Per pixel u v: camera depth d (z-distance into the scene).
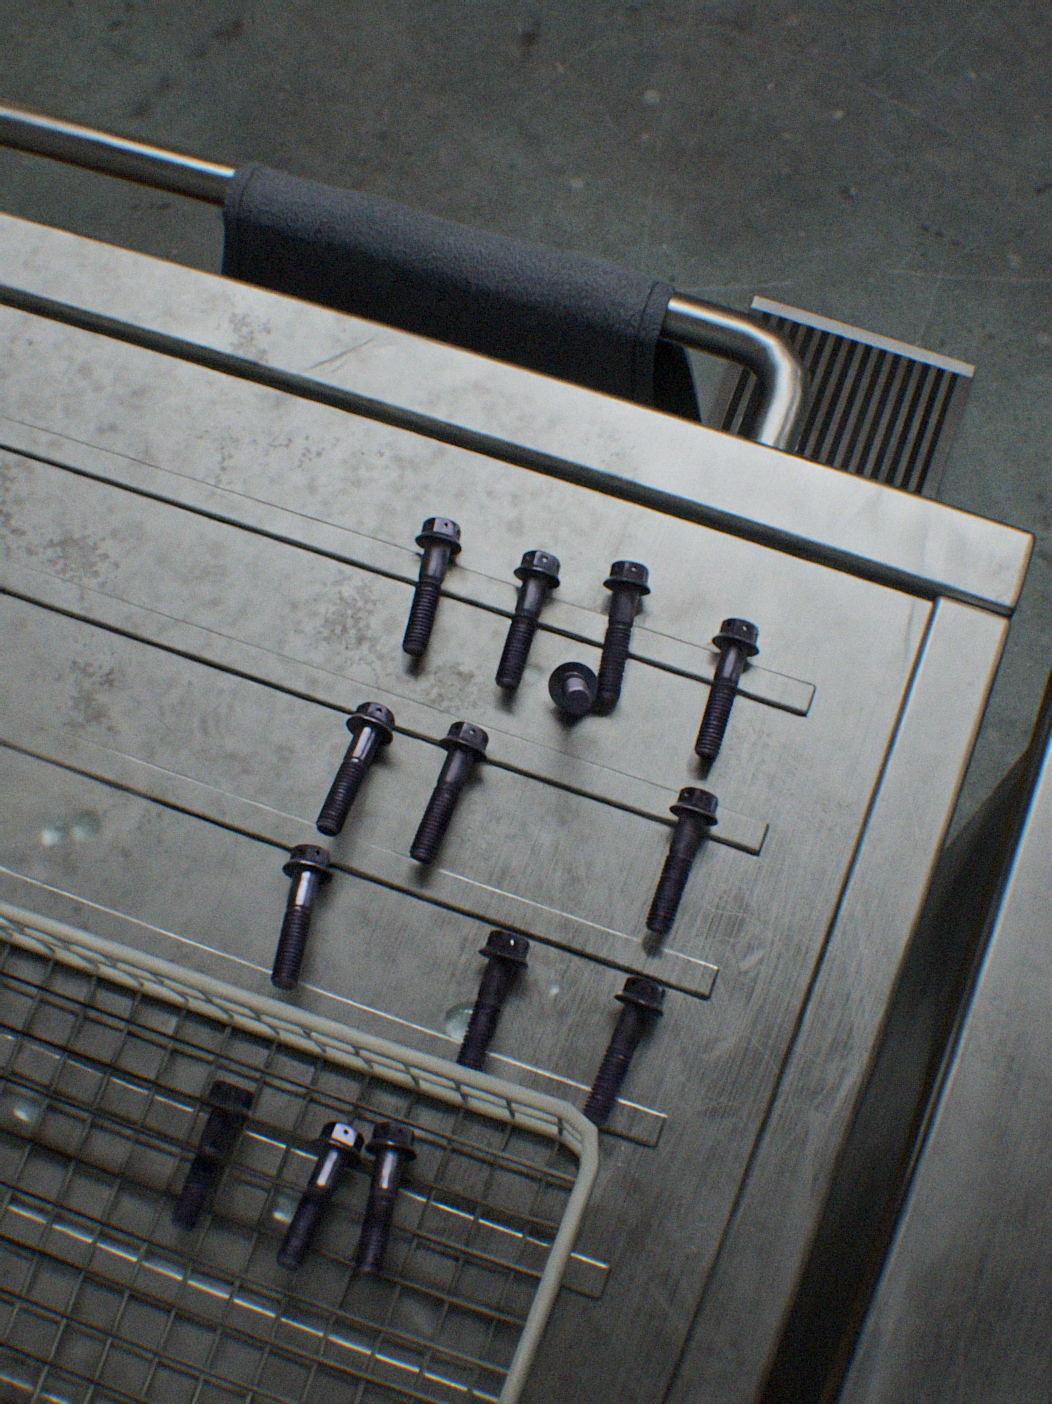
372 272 0.659
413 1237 0.506
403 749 0.554
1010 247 1.624
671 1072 0.522
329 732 0.556
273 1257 0.508
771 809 0.546
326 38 1.712
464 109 1.682
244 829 0.545
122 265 0.603
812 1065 0.516
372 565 0.571
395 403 0.584
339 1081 0.523
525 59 1.699
